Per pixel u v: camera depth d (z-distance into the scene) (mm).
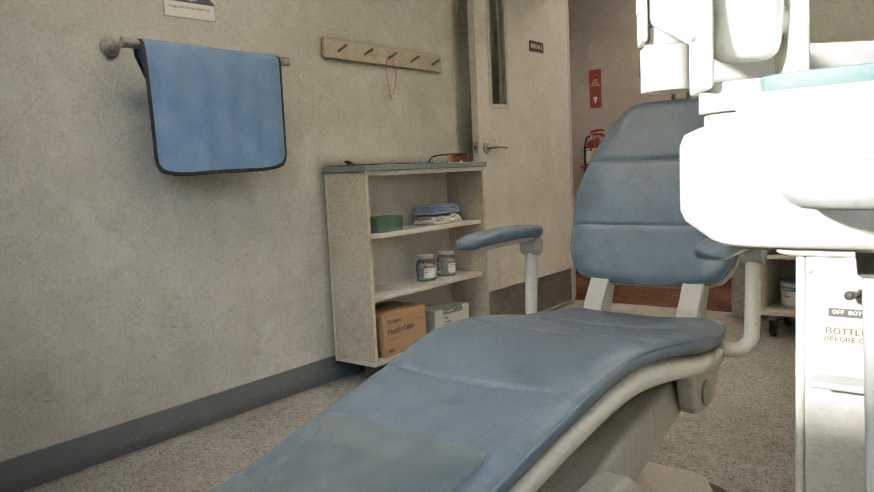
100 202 2202
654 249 1863
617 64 5486
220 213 2547
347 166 2836
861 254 398
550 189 4186
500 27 3767
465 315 3446
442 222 3280
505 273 3815
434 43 3502
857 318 1086
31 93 2036
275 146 2564
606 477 1254
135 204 2292
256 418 2565
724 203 378
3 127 1980
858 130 331
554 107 4200
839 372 1110
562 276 4328
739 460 2012
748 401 2496
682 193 520
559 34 4227
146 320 2332
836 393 1116
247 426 2485
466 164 3318
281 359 2785
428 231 3478
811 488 1154
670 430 2261
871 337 401
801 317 1136
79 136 2146
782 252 1139
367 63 3129
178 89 2253
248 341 2658
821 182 292
